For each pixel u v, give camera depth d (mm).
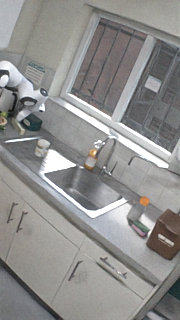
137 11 1865
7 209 1897
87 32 2255
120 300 1481
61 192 1674
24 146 2017
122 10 1925
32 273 1846
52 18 2269
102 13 2159
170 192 1886
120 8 1931
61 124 2317
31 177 1695
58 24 2242
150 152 2076
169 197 1893
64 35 2221
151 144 2074
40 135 2269
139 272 1399
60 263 1689
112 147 1964
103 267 1518
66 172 1993
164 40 1924
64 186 2057
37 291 1846
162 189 1915
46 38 2324
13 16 1832
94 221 1548
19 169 1739
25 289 2019
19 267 1914
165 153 2023
